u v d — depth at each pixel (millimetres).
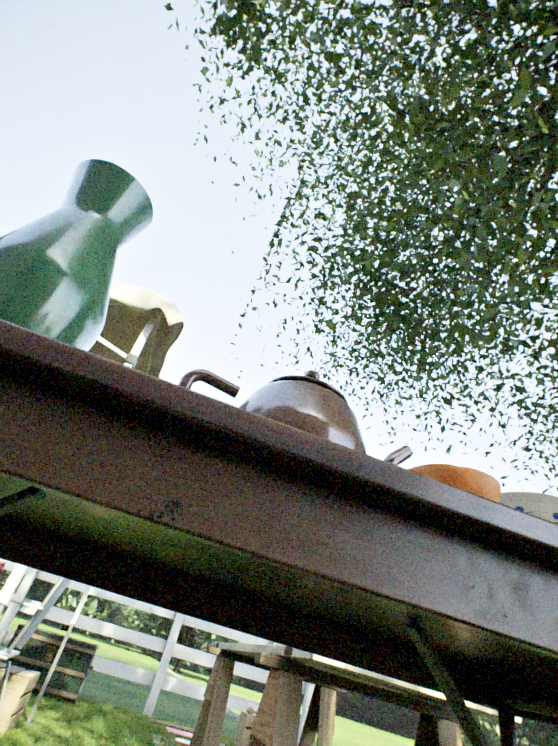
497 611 266
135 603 5427
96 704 4682
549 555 277
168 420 249
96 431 248
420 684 752
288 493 263
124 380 240
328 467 251
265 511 254
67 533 650
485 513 266
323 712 2723
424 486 263
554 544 269
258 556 243
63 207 383
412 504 263
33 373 241
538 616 272
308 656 1486
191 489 248
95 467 239
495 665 700
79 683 4358
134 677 5087
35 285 315
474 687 775
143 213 426
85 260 351
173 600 706
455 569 271
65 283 328
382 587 253
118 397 240
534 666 619
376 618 611
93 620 5227
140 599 693
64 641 3347
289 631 732
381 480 256
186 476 251
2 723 2709
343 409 384
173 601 705
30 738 2737
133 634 5274
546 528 273
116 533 559
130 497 237
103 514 487
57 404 249
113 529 542
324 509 265
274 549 246
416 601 255
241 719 4794
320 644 737
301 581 526
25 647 4362
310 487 269
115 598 5392
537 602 276
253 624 722
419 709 1791
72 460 237
